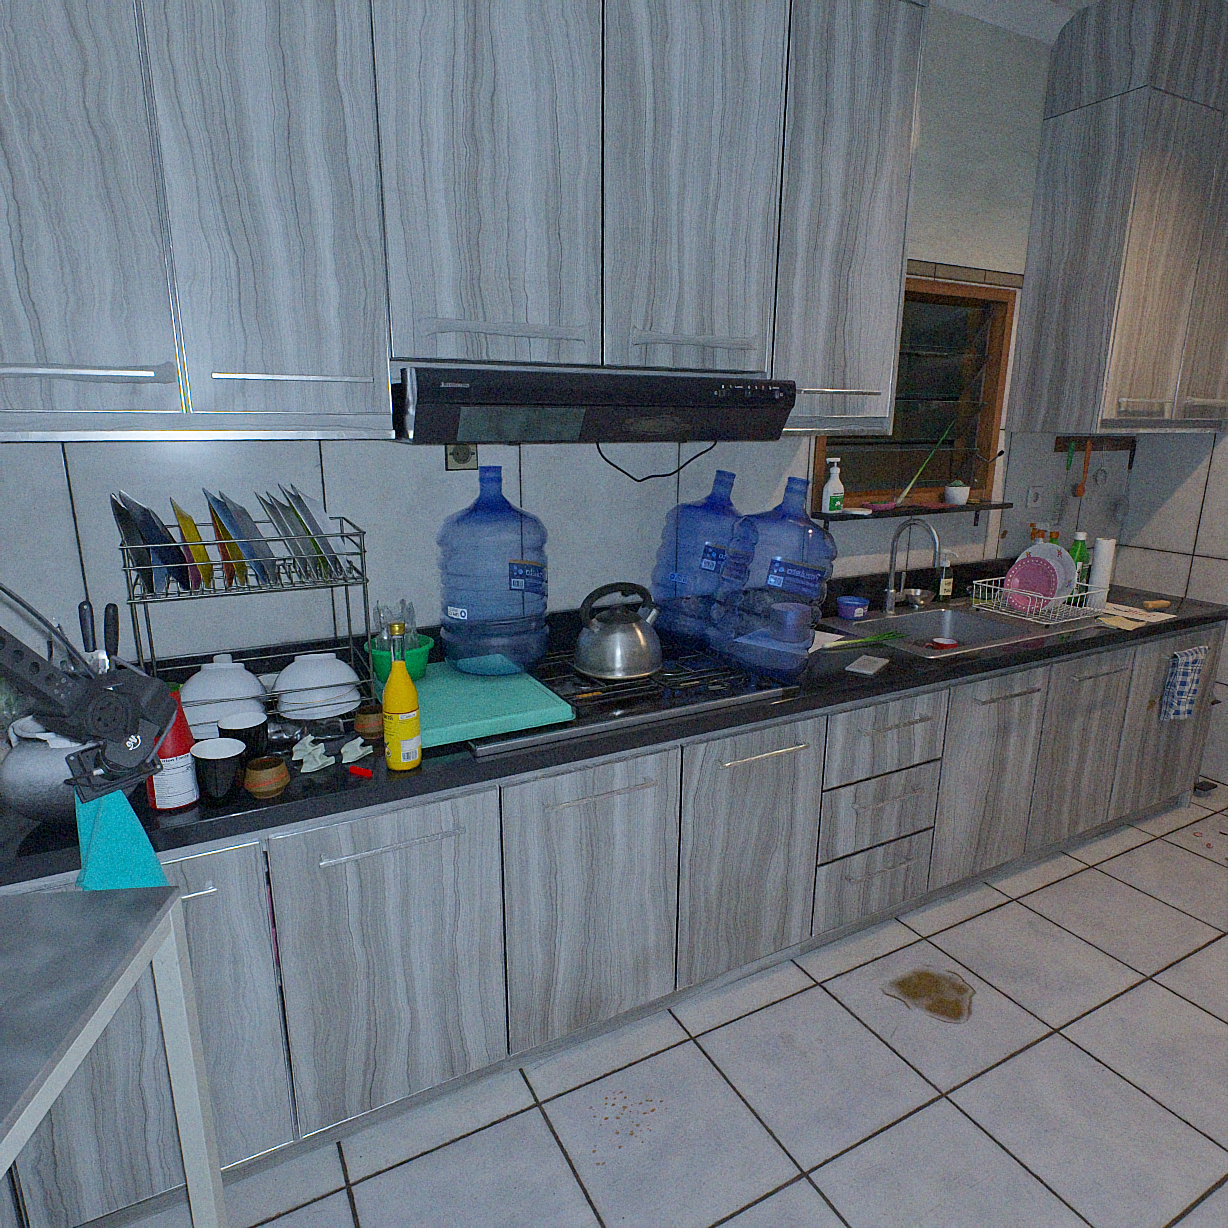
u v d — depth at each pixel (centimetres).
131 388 136.5
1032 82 267.2
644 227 174.9
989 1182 155.1
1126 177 251.7
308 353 148.5
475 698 175.1
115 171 129.1
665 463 231.2
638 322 179.2
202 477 175.4
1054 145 270.4
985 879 255.8
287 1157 158.1
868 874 220.3
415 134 149.0
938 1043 189.4
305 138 140.7
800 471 255.9
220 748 138.1
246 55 134.1
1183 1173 157.2
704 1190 153.1
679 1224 146.6
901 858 225.8
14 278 126.0
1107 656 254.3
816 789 202.6
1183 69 250.0
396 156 148.3
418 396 147.5
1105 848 276.0
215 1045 142.0
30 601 165.3
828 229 198.4
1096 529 340.7
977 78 255.5
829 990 206.7
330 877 145.5
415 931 156.3
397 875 151.8
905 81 199.8
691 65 172.0
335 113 142.1
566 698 176.7
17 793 121.2
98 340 132.9
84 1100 133.3
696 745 180.4
